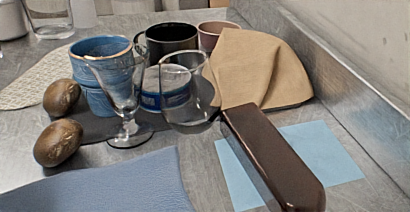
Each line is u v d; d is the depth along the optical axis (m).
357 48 0.550
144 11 2.545
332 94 0.577
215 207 0.415
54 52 0.701
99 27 0.826
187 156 0.483
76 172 0.443
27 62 0.671
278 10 0.730
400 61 0.469
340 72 0.546
